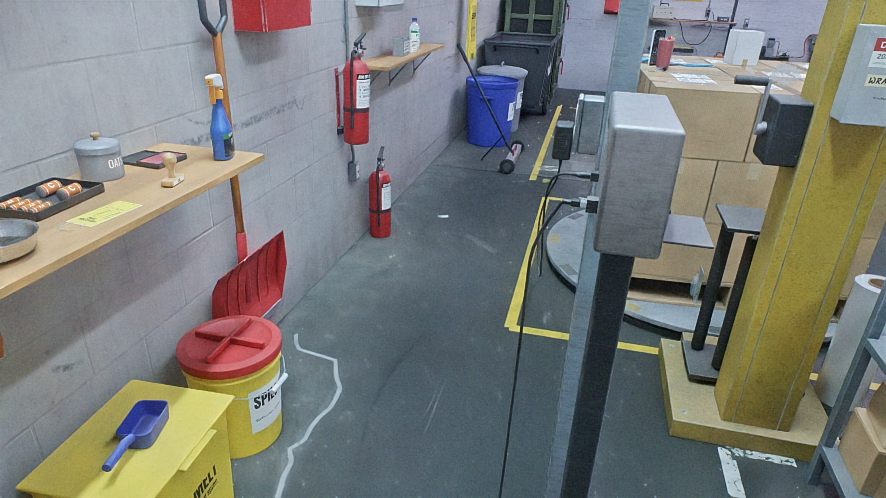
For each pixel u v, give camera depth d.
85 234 1.154
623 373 2.406
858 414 1.735
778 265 1.784
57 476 1.354
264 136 2.326
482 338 2.601
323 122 2.830
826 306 1.800
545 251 3.447
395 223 3.751
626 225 0.793
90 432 1.484
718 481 1.902
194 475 1.500
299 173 2.660
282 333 2.583
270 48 2.281
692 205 2.558
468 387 2.290
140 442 1.424
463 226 3.745
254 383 1.816
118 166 1.444
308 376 2.317
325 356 2.440
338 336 2.577
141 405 1.527
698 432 2.050
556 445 1.393
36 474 1.358
